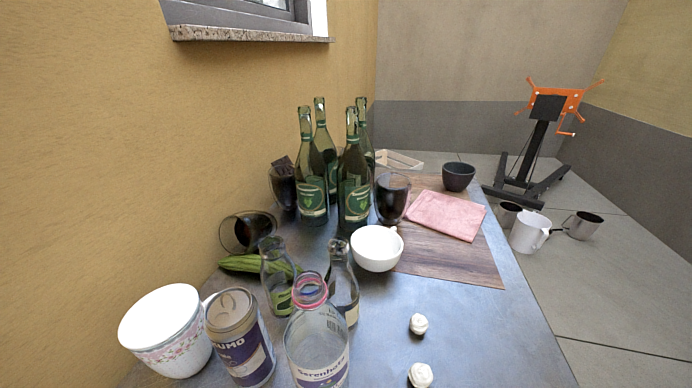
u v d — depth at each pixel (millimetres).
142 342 267
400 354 350
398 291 439
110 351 339
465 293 430
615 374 1030
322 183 549
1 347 241
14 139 236
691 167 1546
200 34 391
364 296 433
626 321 1218
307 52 898
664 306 1277
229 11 591
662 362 1061
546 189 2119
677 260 1530
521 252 1629
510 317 390
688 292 1340
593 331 1183
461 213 622
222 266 493
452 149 3142
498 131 2903
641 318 1228
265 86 650
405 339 368
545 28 2353
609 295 1343
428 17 2528
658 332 1167
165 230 404
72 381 300
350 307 344
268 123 683
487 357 342
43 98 252
